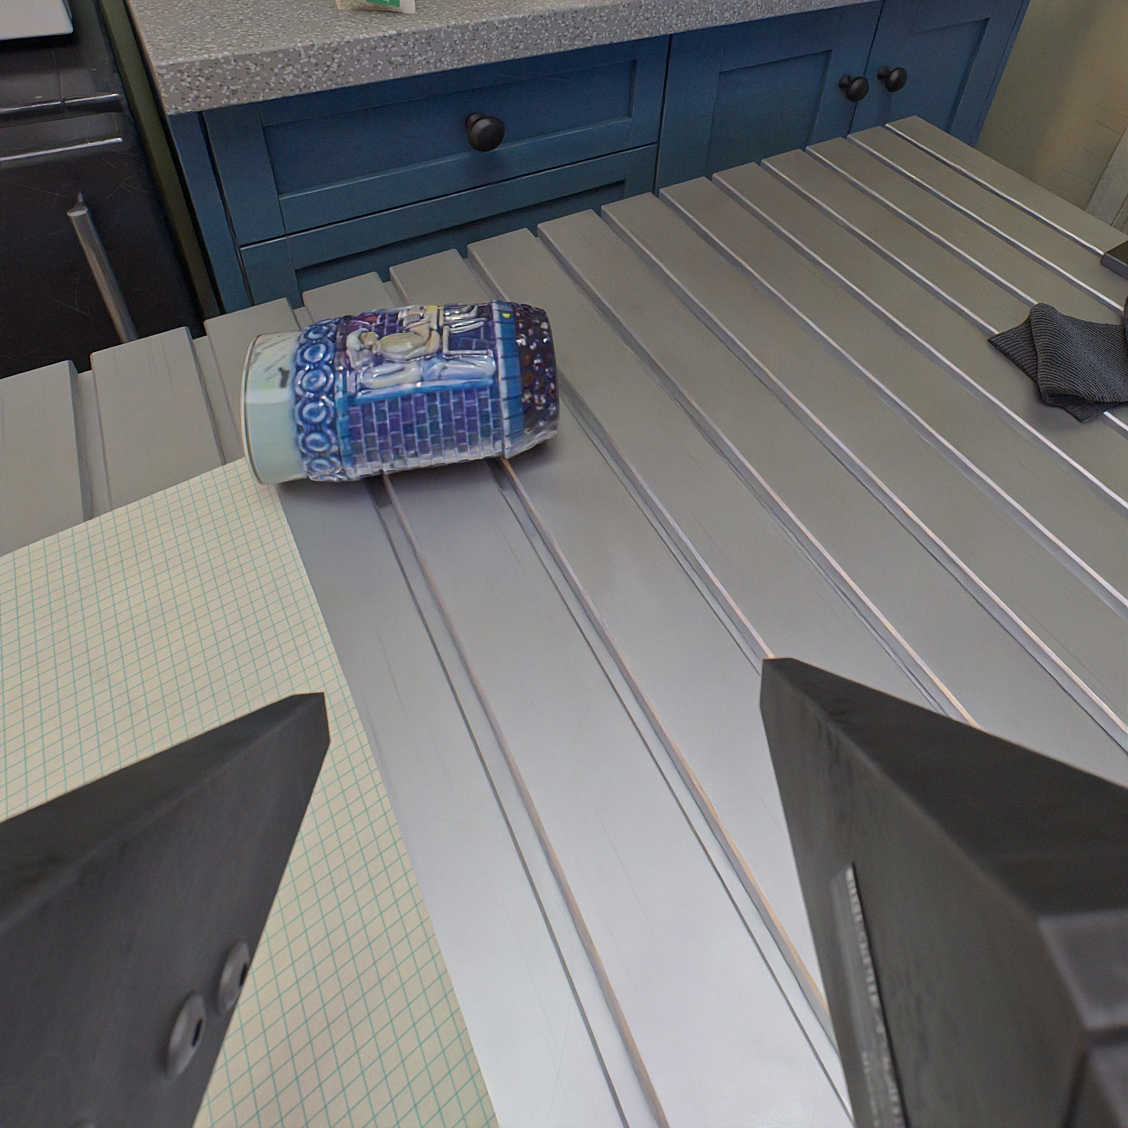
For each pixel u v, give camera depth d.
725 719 0.316
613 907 0.265
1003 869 0.058
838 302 0.544
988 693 0.336
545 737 0.303
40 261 0.560
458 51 0.609
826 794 0.097
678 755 0.305
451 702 0.310
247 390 0.339
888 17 0.973
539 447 0.416
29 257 0.555
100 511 0.372
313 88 0.558
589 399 0.447
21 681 0.302
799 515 0.399
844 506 0.406
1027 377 0.502
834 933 0.095
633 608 0.349
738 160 0.961
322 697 0.125
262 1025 0.236
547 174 0.782
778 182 0.669
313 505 0.373
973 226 0.645
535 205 0.805
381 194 0.683
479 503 0.384
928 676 0.341
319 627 0.327
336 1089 0.228
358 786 0.284
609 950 0.257
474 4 0.631
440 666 0.320
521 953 0.254
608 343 0.486
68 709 0.296
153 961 0.079
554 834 0.279
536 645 0.331
